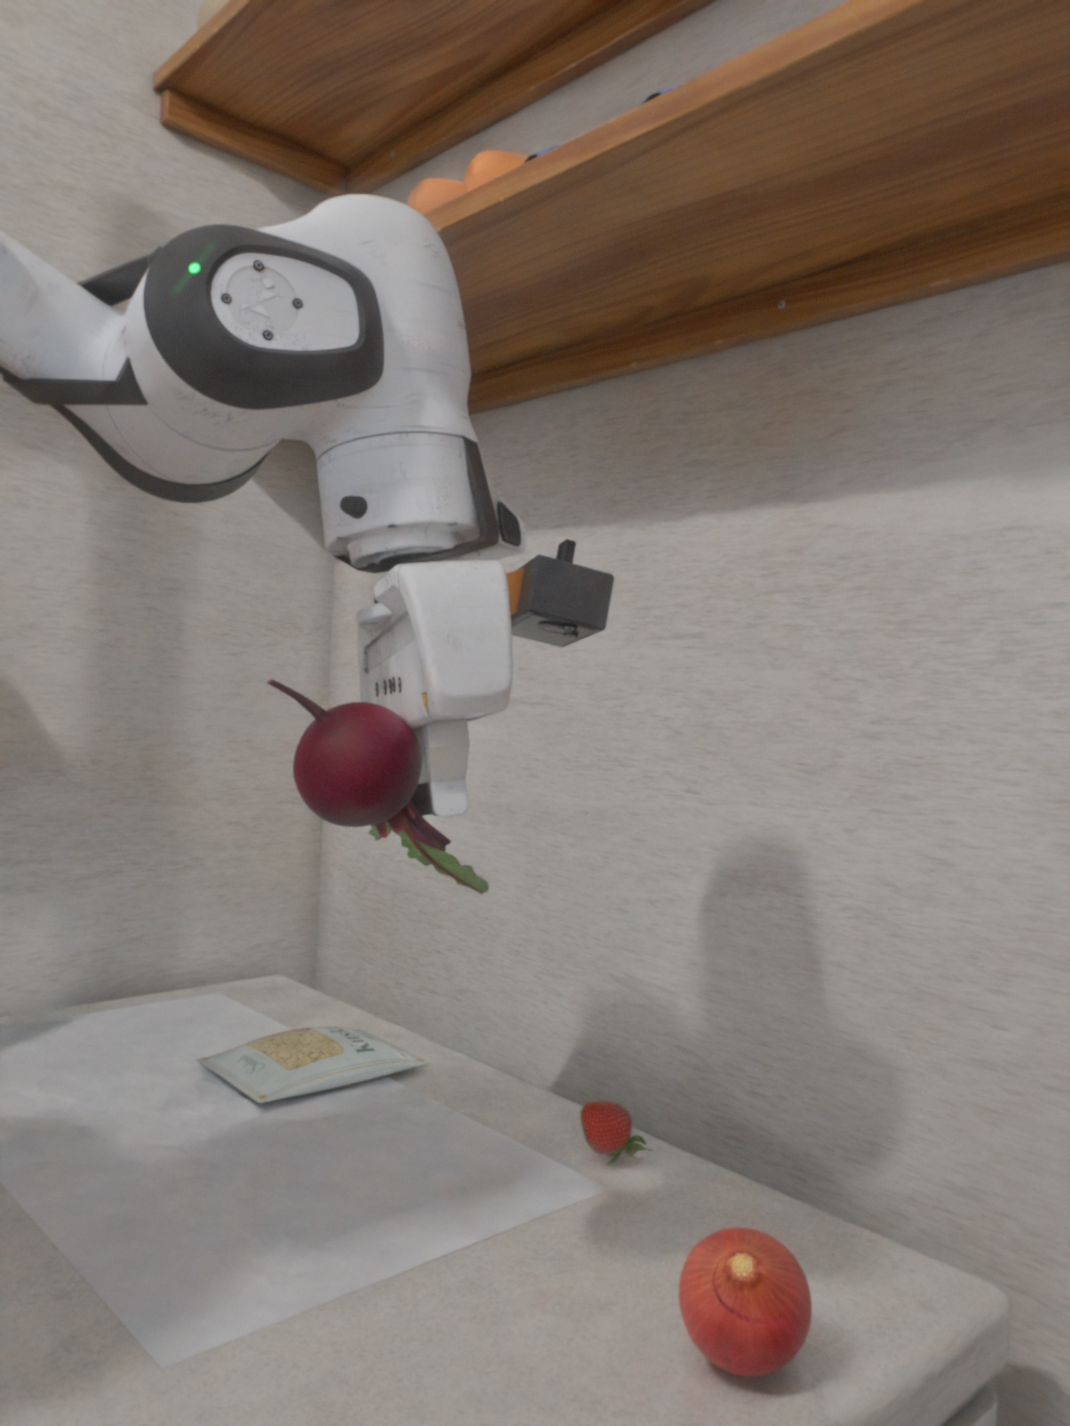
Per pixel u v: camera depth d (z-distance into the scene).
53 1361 0.553
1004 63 0.575
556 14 1.049
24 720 1.158
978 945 0.771
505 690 0.483
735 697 0.933
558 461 1.104
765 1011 0.903
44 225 1.148
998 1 0.526
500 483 1.170
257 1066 0.939
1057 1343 0.726
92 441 0.592
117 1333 0.580
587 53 1.057
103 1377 0.543
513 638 1.149
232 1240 0.683
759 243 0.810
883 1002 0.825
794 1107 0.880
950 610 0.793
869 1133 0.831
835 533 0.865
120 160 1.199
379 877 1.321
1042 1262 0.734
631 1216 0.742
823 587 0.872
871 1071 0.831
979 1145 0.768
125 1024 1.105
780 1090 0.891
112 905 1.233
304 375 0.500
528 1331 0.600
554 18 1.055
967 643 0.783
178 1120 0.867
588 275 0.886
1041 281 0.750
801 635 0.886
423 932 1.253
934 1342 0.613
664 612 0.995
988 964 0.766
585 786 1.065
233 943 1.339
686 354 0.966
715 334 0.932
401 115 1.245
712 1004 0.944
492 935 1.163
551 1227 0.721
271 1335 0.585
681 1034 0.969
